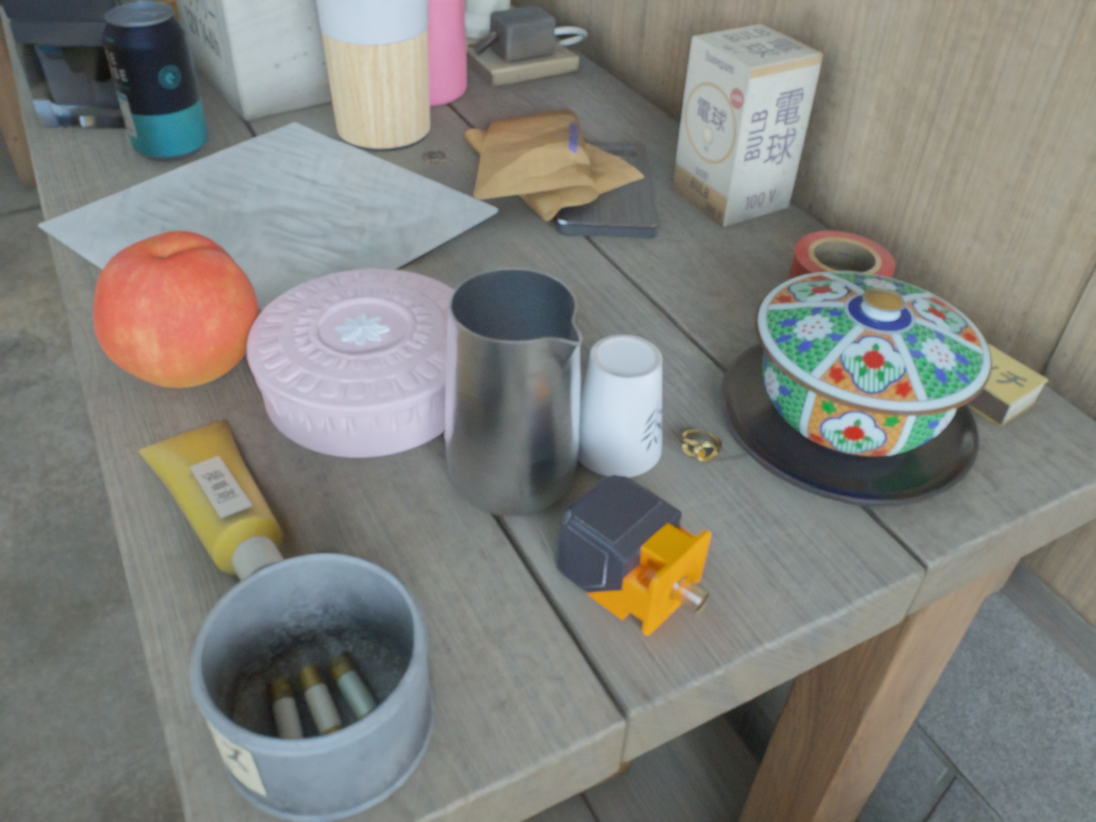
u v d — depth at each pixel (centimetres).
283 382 44.9
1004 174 52.2
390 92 68.8
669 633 39.6
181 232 48.7
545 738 35.7
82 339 53.3
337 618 37.5
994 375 50.9
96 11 67.4
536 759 35.0
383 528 43.4
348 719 35.6
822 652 42.5
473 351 37.6
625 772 94.0
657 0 76.5
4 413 155.8
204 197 65.7
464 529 43.5
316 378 44.9
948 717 70.0
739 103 59.4
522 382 38.0
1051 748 61.4
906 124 57.4
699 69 61.7
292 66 74.5
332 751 29.8
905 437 43.8
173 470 43.9
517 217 65.2
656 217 63.8
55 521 138.5
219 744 31.5
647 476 46.6
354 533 43.1
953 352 43.8
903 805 78.6
